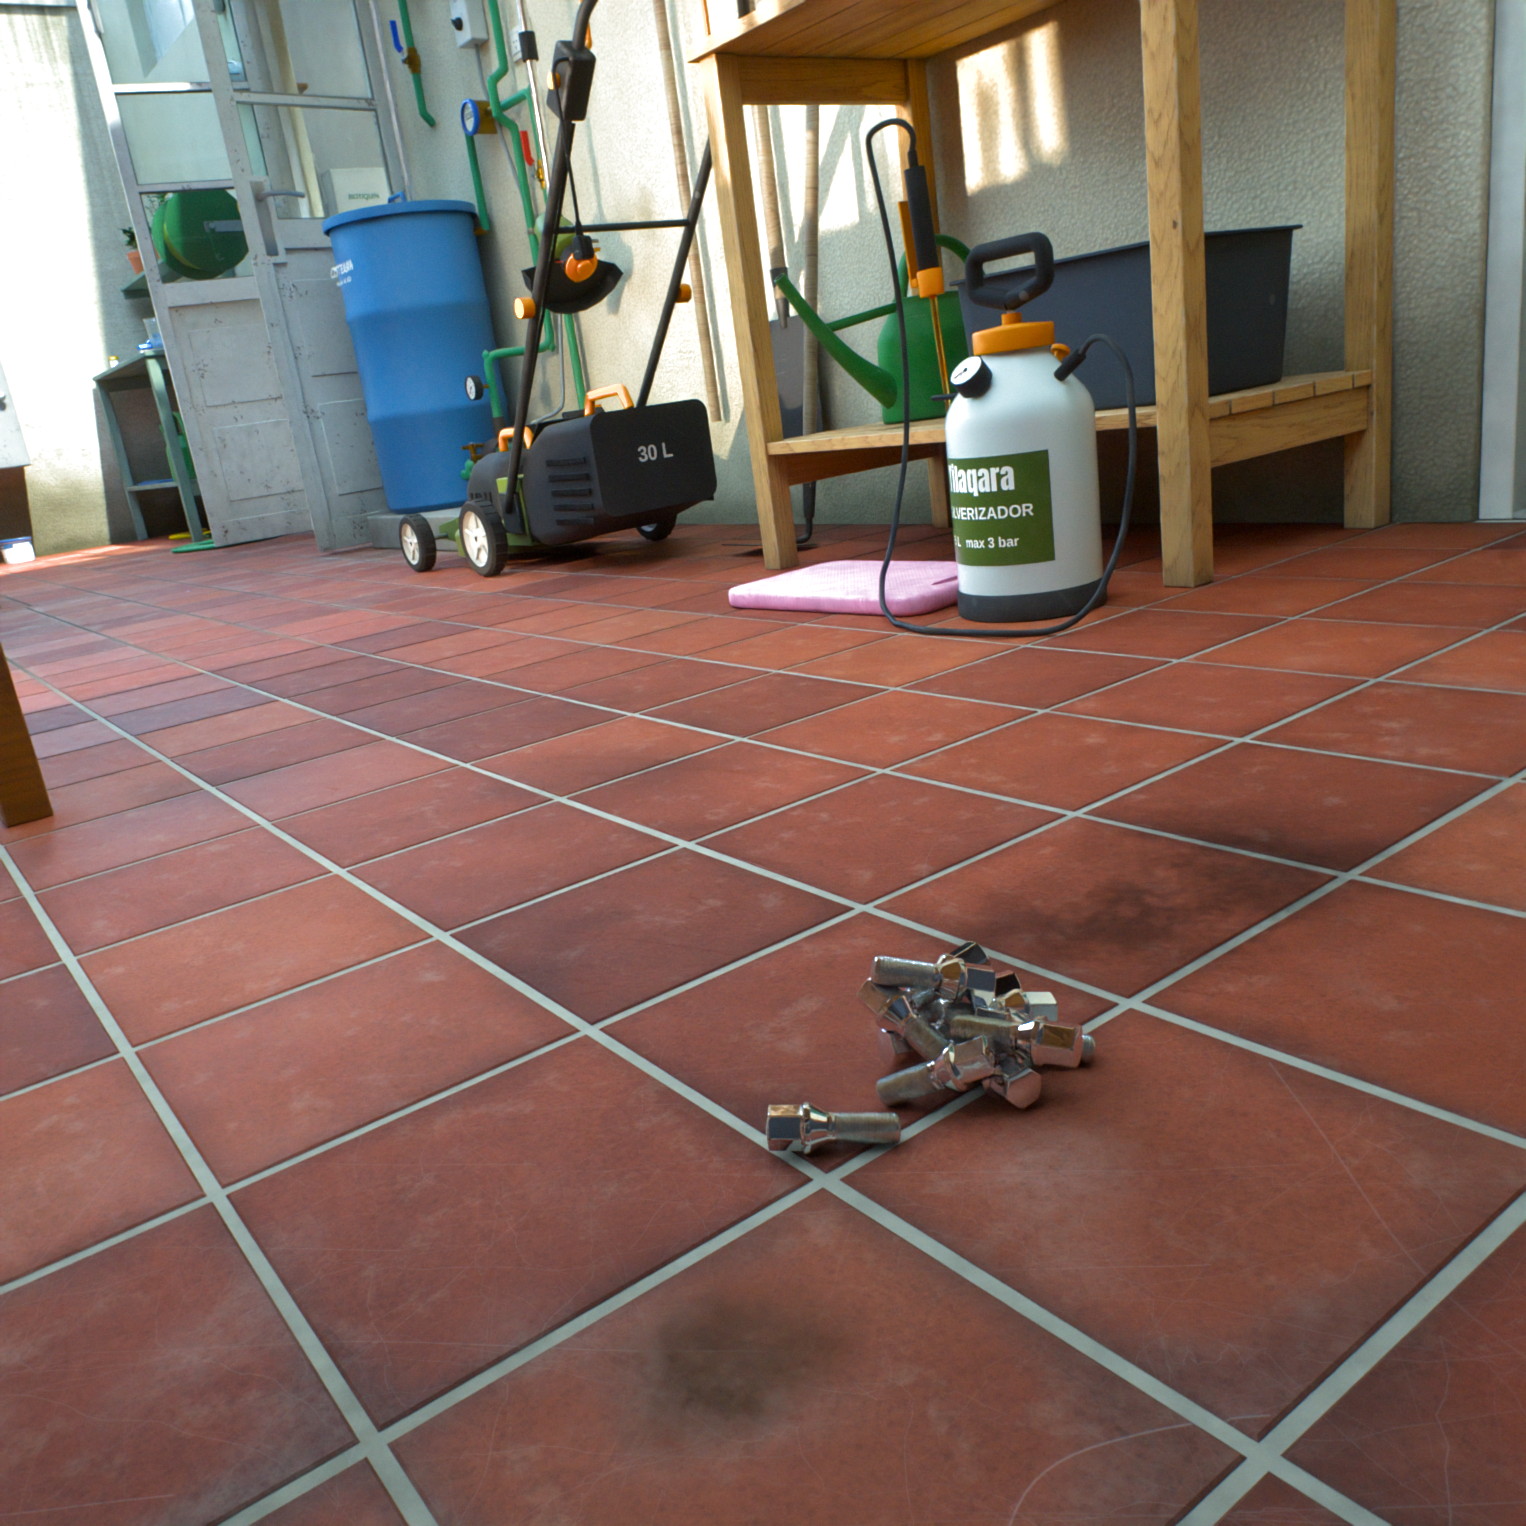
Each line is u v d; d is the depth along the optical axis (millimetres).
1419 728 975
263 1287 518
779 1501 383
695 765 1157
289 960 847
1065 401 1489
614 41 3023
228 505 5039
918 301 2178
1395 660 1164
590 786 1141
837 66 2192
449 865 987
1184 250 1493
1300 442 1708
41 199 6238
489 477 2969
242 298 4901
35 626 3171
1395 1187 479
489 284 3838
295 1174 595
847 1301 462
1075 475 1513
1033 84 2145
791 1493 385
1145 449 2168
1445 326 1736
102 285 6447
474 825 1080
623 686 1526
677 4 2807
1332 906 709
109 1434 449
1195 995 636
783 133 2654
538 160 3351
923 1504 375
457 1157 589
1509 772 862
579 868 939
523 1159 580
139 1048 753
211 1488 419
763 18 1912
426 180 3976
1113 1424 393
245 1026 758
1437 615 1300
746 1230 511
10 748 1277
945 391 1646
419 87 3781
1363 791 867
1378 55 1654
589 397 2693
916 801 977
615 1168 563
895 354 2185
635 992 728
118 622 2992
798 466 2280
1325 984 629
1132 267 1628
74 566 5299
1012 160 2221
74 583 4377
